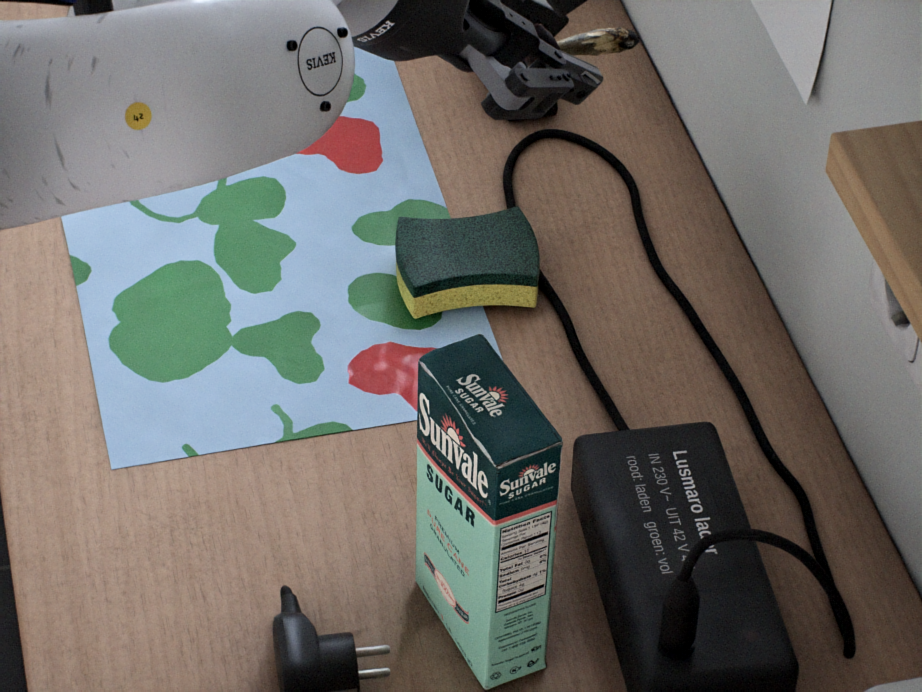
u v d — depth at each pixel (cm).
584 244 154.9
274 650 128.1
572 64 119.9
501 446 116.4
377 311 149.6
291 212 156.6
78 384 144.4
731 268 153.4
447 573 126.3
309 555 134.5
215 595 132.2
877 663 129.5
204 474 139.0
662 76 168.6
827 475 139.9
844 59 132.8
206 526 136.0
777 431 142.5
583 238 155.3
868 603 132.7
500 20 115.1
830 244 139.6
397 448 140.9
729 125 155.1
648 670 122.5
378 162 160.6
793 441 141.9
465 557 123.2
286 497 137.8
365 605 131.9
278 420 142.3
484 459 117.0
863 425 138.8
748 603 125.9
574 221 156.6
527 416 118.0
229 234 154.8
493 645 125.0
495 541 119.4
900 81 125.2
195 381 144.7
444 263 148.3
